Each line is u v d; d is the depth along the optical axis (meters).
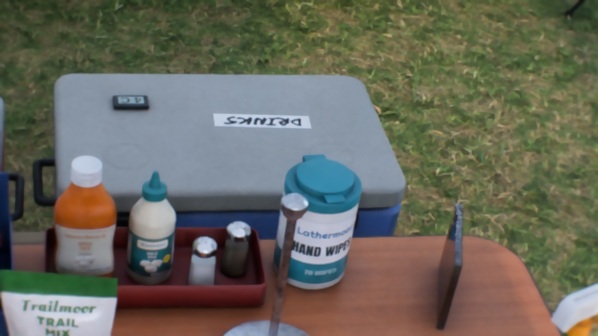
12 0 3.762
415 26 3.936
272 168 1.979
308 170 1.614
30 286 1.370
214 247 1.597
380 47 3.787
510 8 4.137
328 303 1.656
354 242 1.776
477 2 4.144
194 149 1.998
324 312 1.639
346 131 2.099
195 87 2.161
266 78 2.217
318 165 1.627
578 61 3.873
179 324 1.585
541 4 4.196
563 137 3.468
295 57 3.669
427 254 1.773
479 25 3.999
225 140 2.031
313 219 1.595
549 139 3.449
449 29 3.948
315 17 3.904
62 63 3.479
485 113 3.527
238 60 3.612
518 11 4.126
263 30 3.788
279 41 3.741
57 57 3.504
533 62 3.807
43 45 3.552
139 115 2.063
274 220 1.965
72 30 3.647
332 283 1.680
